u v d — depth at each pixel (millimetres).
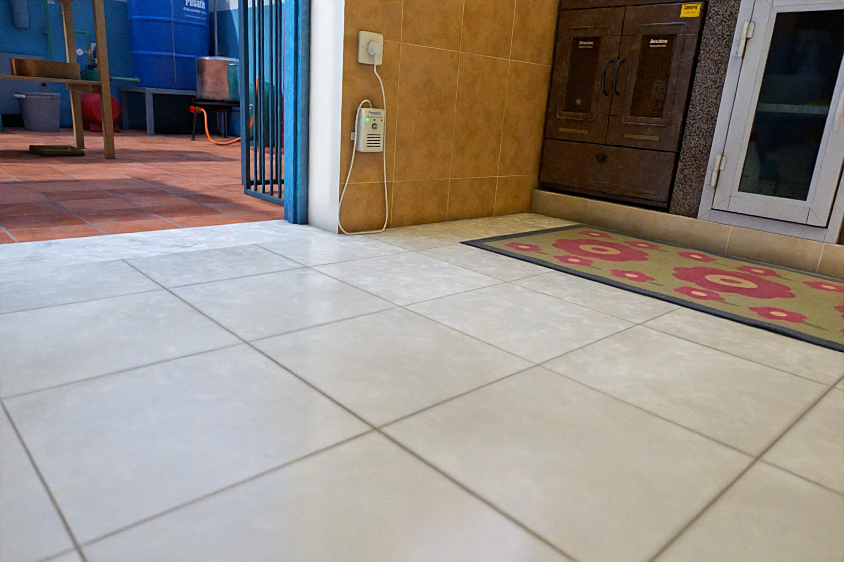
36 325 974
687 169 1937
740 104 1772
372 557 532
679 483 673
